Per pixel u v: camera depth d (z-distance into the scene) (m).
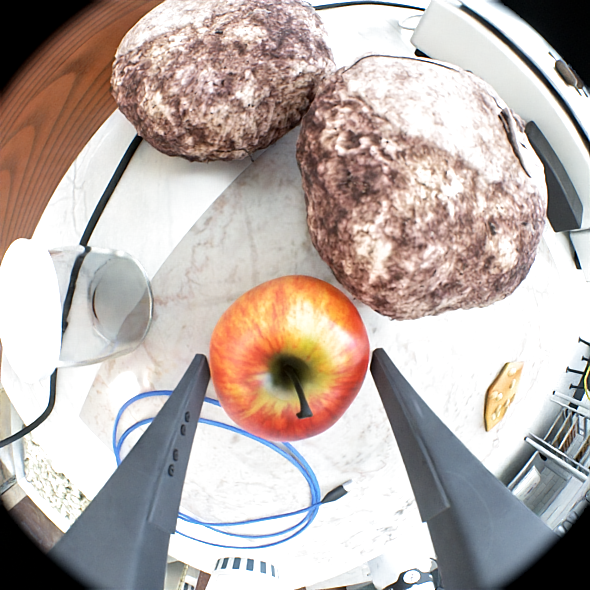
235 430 0.142
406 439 0.063
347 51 0.134
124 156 0.128
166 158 0.136
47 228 0.134
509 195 0.053
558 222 0.123
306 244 0.141
